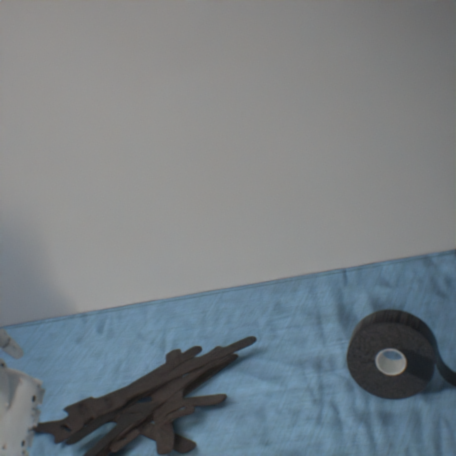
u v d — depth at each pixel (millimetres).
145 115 1506
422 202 1449
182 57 1458
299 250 1525
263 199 1509
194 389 1353
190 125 1494
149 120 1507
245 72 1443
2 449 1083
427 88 1387
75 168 1568
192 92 1474
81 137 1546
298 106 1442
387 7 1360
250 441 1226
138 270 1608
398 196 1455
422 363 1182
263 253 1542
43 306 1679
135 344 1519
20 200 1614
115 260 1612
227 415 1288
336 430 1192
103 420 1342
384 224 1476
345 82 1412
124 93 1501
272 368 1347
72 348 1571
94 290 1643
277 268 1546
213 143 1495
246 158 1491
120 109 1512
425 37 1362
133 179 1550
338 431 1189
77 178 1574
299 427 1219
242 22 1417
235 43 1430
